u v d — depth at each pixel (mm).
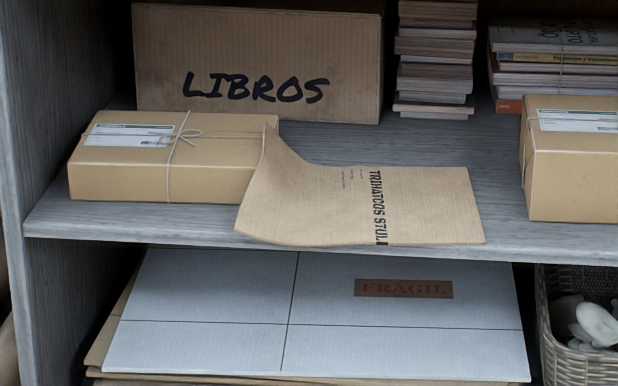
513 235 1465
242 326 1695
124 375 1626
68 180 1571
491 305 1762
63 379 1655
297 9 1701
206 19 1716
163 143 1549
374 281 1815
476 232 1463
